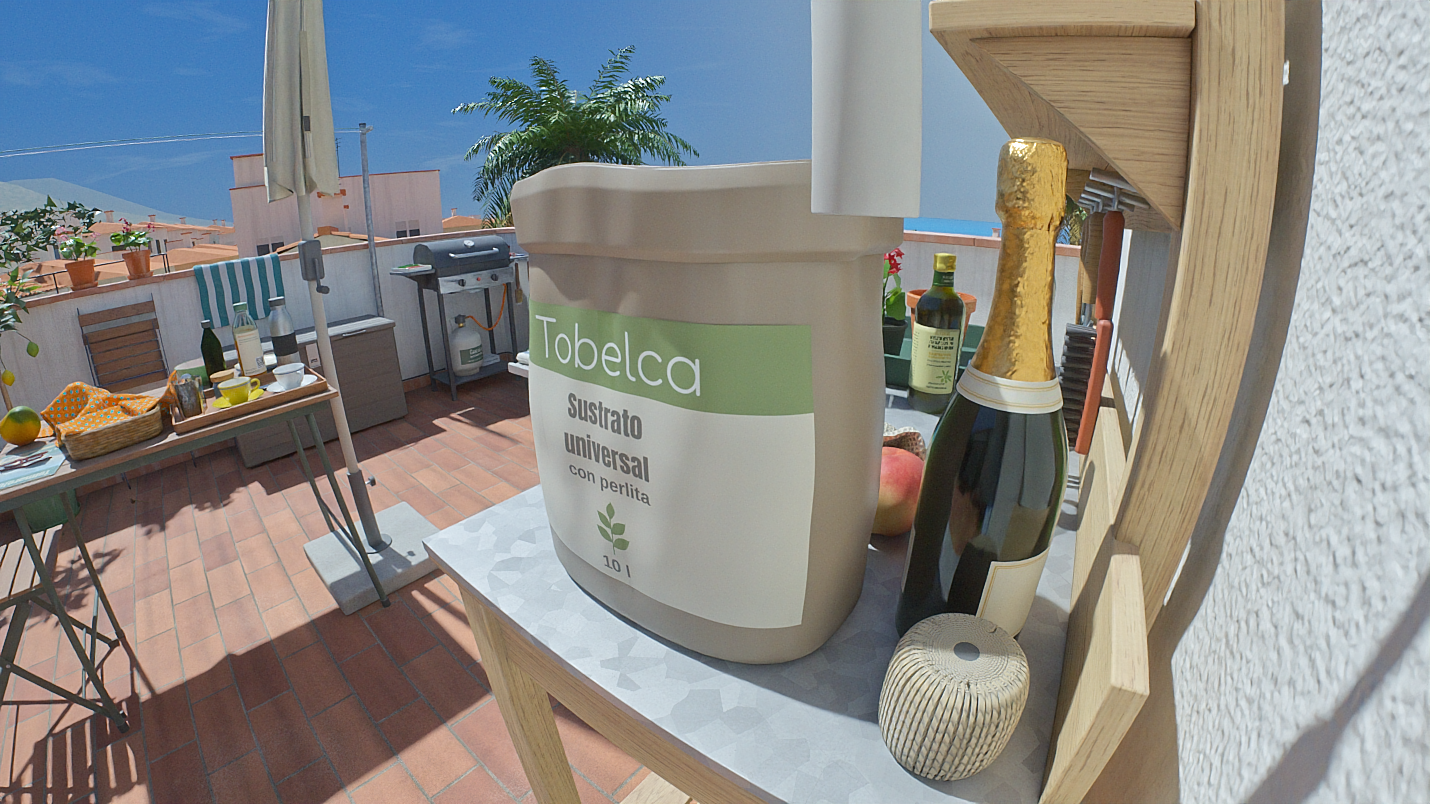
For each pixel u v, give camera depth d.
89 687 0.864
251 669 1.088
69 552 1.353
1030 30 0.227
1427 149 0.087
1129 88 0.214
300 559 1.584
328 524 1.688
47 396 1.598
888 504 0.417
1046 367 0.251
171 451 0.880
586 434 0.316
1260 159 0.176
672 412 0.272
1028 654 0.303
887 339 0.868
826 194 0.122
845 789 0.228
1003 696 0.205
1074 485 0.512
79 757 0.681
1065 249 1.689
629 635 0.342
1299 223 0.180
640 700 0.288
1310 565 0.133
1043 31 0.225
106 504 1.718
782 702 0.286
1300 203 0.179
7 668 0.602
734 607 0.294
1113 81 0.217
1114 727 0.172
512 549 0.433
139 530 1.583
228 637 1.175
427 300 3.409
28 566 0.729
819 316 0.251
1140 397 0.558
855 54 0.108
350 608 1.359
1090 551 0.325
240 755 0.842
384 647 1.260
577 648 0.328
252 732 0.908
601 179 0.258
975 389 0.268
